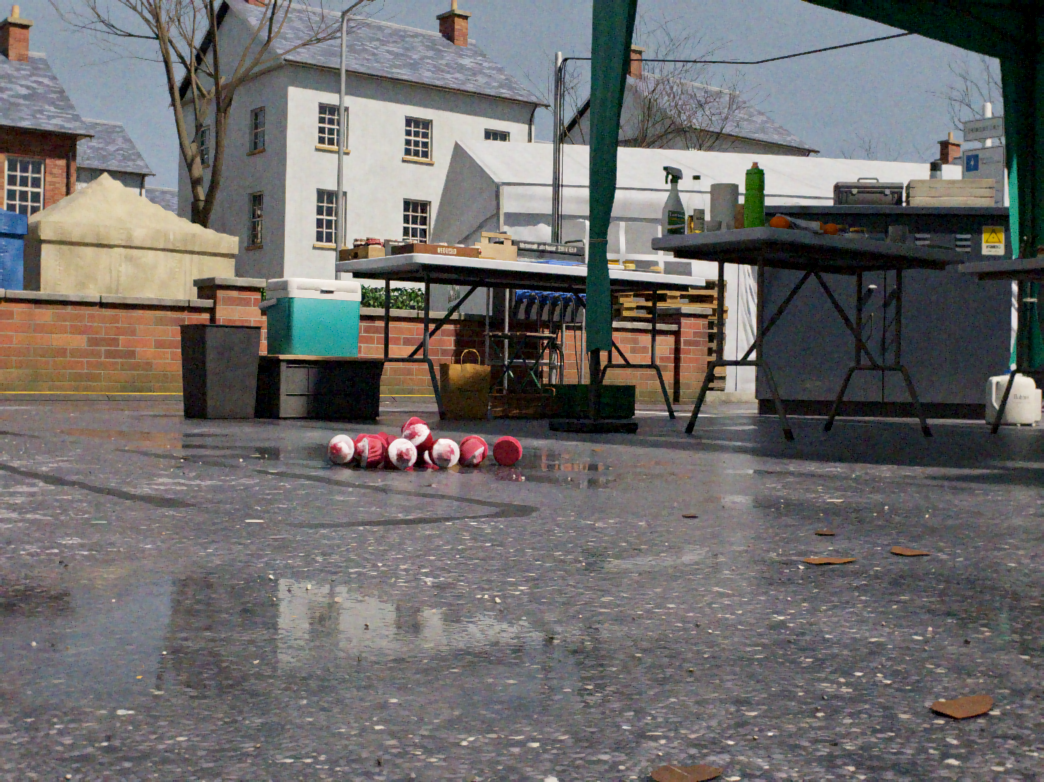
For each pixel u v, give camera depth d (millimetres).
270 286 5870
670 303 14462
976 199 7888
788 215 7947
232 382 5589
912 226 7836
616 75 4932
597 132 5022
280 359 5641
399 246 5971
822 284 5154
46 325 8141
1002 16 6768
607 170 4989
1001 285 7759
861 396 7890
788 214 7978
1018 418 6689
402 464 2847
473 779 671
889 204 8043
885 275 7874
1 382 7980
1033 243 6878
